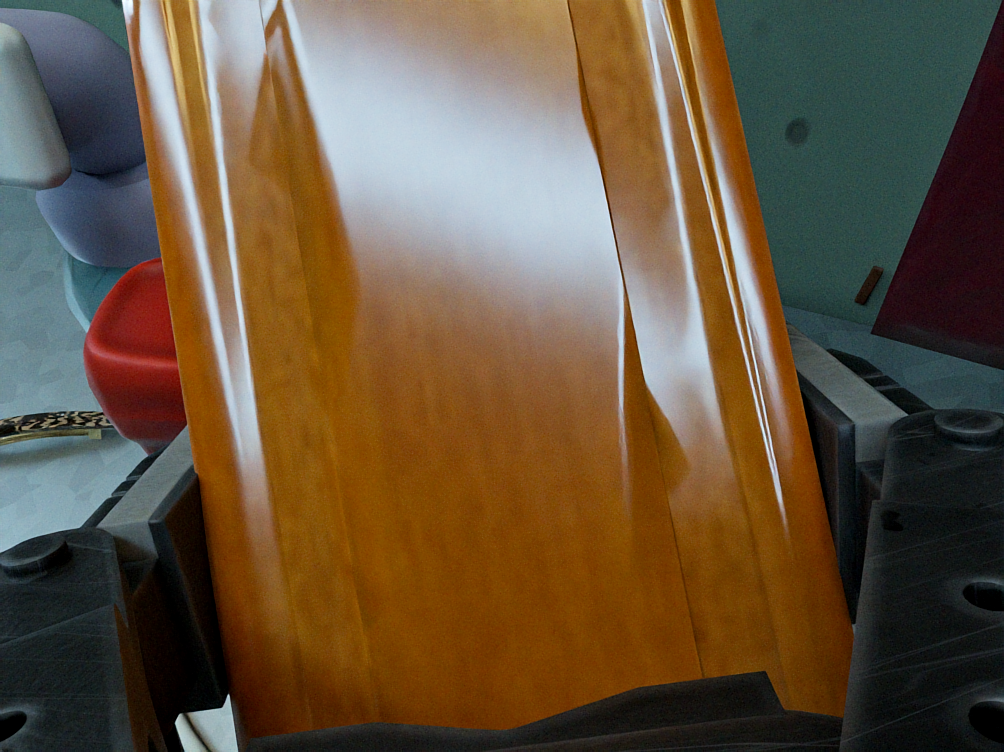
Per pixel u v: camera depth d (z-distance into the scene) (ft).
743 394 0.272
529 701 0.268
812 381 0.284
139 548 0.257
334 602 0.278
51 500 1.243
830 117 1.140
